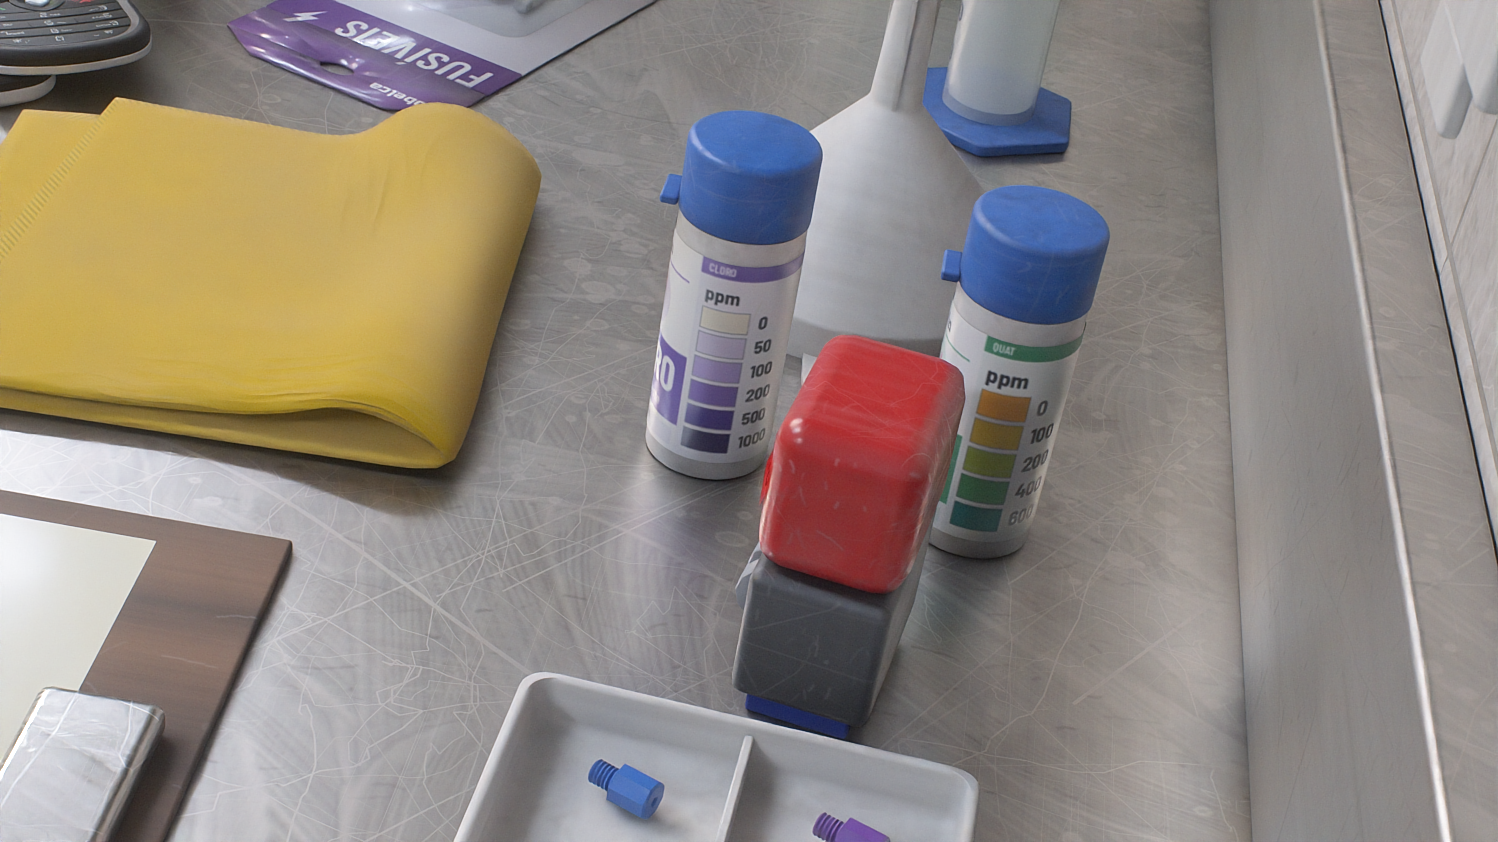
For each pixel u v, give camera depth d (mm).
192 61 736
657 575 552
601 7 813
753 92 778
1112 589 575
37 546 522
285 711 494
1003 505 567
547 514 566
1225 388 663
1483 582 424
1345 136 577
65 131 670
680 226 558
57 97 704
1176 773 520
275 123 710
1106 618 564
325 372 571
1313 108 616
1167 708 539
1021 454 559
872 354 501
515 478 576
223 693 492
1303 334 565
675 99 765
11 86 690
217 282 610
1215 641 563
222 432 569
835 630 494
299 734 489
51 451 558
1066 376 553
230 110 713
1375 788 410
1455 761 380
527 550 553
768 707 514
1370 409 475
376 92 734
